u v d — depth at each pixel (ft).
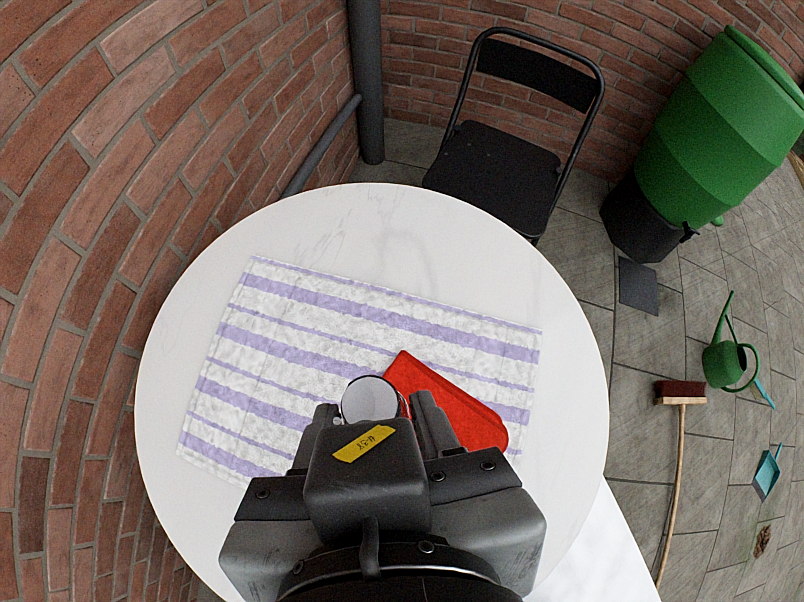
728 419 3.295
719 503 2.790
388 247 1.536
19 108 0.506
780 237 4.858
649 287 4.105
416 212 1.615
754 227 4.854
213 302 1.418
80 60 0.684
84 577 0.942
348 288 1.438
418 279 1.476
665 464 3.141
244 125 2.072
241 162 2.208
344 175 4.463
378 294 1.429
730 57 1.475
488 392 1.276
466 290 1.460
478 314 1.403
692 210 2.927
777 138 1.496
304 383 1.278
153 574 1.719
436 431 0.379
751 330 3.858
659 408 3.441
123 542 1.435
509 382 1.292
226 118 1.853
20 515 0.621
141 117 1.194
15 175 0.611
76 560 0.929
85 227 1.082
